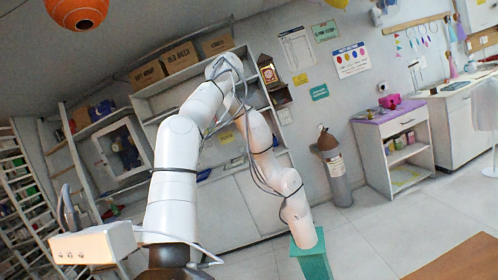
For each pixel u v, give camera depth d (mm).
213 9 1356
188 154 269
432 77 1803
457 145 1396
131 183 2014
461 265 275
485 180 1200
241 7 1481
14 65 812
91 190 1936
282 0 1596
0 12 553
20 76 921
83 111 1614
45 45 835
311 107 1870
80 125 1637
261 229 1789
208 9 1330
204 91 380
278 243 1738
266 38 1741
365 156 1852
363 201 1793
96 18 584
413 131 1665
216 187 1678
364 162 1916
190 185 252
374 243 1288
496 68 1376
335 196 1852
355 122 1807
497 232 849
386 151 1701
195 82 1804
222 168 1833
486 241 286
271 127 1894
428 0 1628
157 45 1544
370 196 1814
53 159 1591
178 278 179
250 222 1749
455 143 1393
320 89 1834
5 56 727
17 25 624
